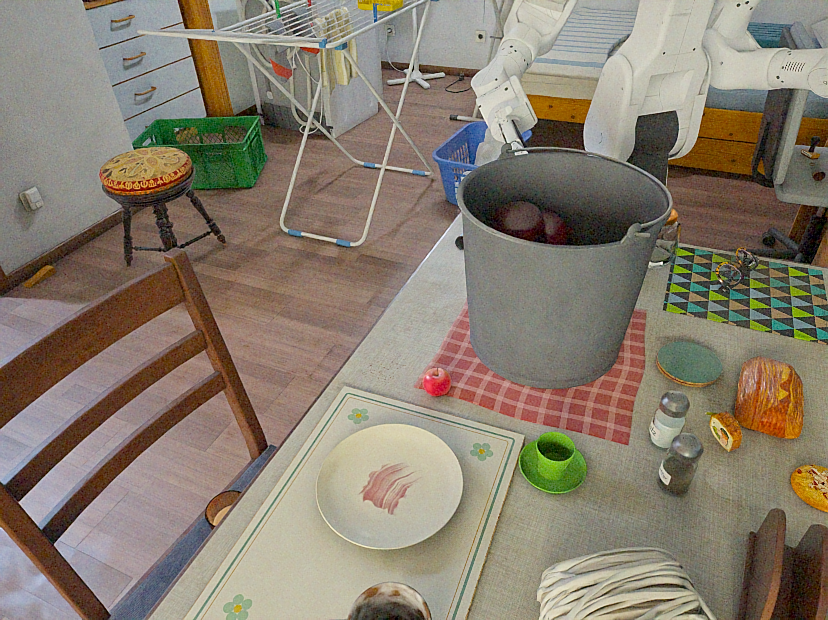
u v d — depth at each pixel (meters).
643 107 1.314
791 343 0.968
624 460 0.795
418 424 0.852
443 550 0.697
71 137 2.602
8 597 1.433
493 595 0.657
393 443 0.814
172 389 1.983
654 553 0.605
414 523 0.717
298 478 0.785
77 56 2.544
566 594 0.584
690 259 1.168
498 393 0.900
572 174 0.954
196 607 0.653
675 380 0.904
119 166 2.219
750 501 0.739
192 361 2.091
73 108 2.580
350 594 0.659
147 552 1.515
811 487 0.737
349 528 0.710
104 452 1.779
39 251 2.584
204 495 1.646
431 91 4.382
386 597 0.582
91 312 0.855
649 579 0.573
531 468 0.787
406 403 0.886
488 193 0.944
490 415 0.867
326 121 3.650
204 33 2.024
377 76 3.933
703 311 1.037
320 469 0.771
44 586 1.452
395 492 0.756
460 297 1.099
